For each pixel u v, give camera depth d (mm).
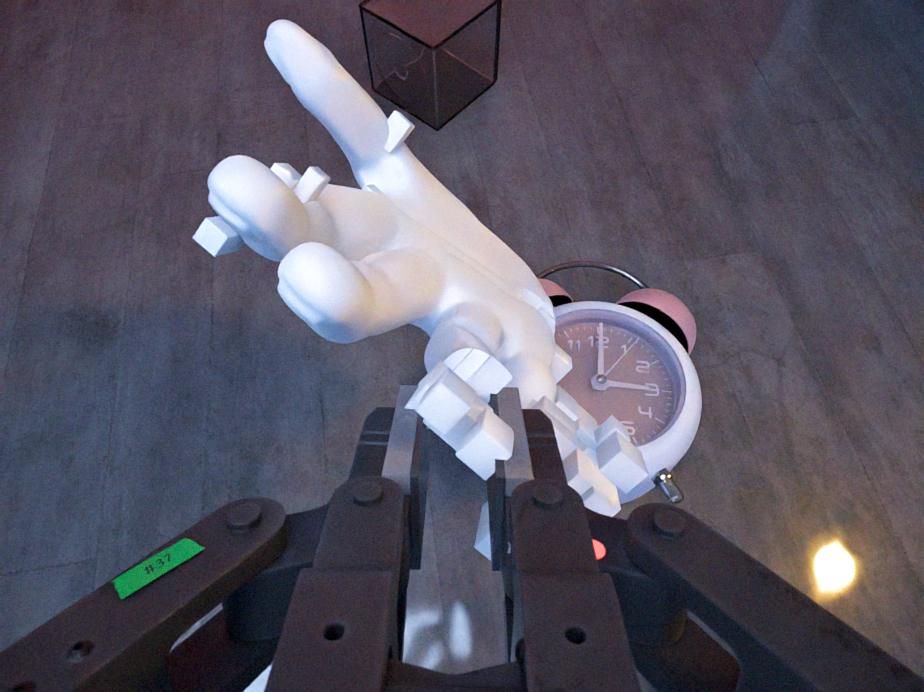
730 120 498
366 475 111
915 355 400
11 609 328
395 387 388
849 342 404
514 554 87
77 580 335
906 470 364
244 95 511
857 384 390
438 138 488
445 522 350
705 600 81
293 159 478
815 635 75
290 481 361
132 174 470
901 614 328
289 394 386
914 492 358
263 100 508
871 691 68
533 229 447
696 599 82
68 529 348
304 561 91
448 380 107
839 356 399
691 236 444
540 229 447
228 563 84
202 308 415
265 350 400
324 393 386
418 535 111
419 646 320
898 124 496
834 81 520
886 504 355
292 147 484
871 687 69
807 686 70
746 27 552
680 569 85
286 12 561
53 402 383
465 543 344
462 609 329
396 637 84
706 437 373
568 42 542
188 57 532
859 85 517
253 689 311
